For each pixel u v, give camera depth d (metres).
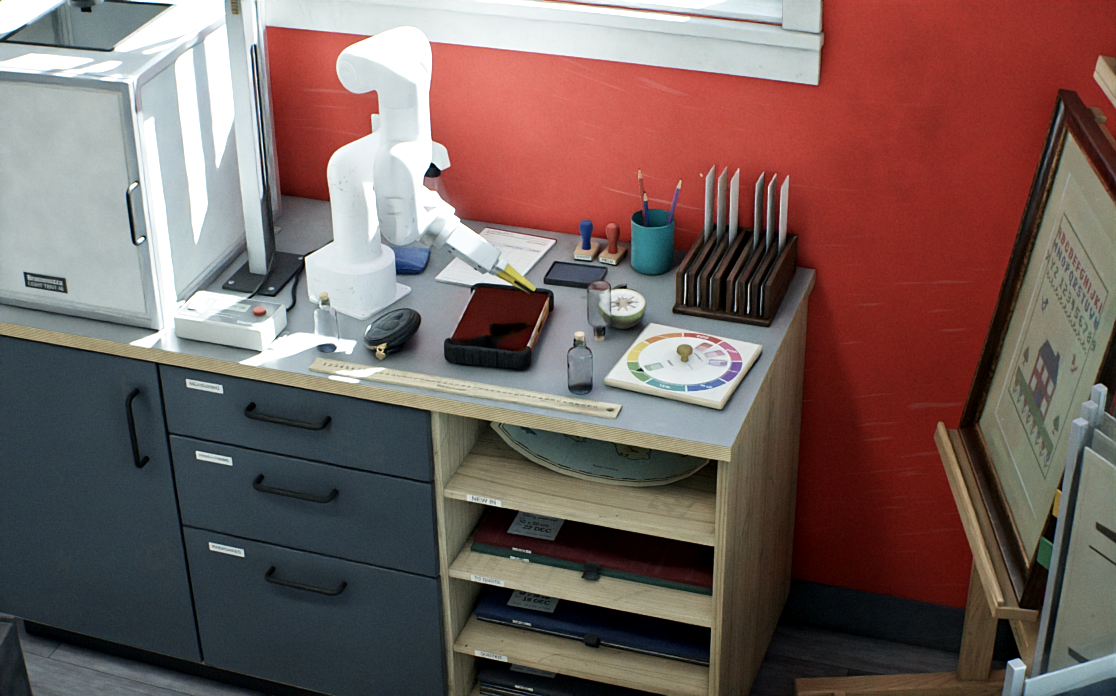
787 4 3.090
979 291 3.251
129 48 3.102
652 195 3.380
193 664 3.626
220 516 3.300
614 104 3.314
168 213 3.163
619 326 3.136
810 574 3.678
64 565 3.510
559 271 3.322
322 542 3.246
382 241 3.461
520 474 3.156
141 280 3.152
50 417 3.326
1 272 3.257
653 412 2.937
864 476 3.522
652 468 3.147
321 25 3.418
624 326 3.135
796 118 3.209
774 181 3.221
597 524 3.053
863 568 3.628
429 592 3.219
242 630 3.427
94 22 3.482
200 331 3.140
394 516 3.160
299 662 3.417
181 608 3.454
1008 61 3.024
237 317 3.134
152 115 3.058
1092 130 2.717
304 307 3.252
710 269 3.180
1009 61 3.023
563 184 3.431
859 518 3.573
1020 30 2.990
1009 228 3.172
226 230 3.379
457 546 3.236
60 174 3.100
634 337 3.138
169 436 3.247
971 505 2.953
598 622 3.284
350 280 3.198
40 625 3.733
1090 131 2.712
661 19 3.170
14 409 3.349
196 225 3.266
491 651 3.275
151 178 3.090
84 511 3.416
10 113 3.072
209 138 3.259
